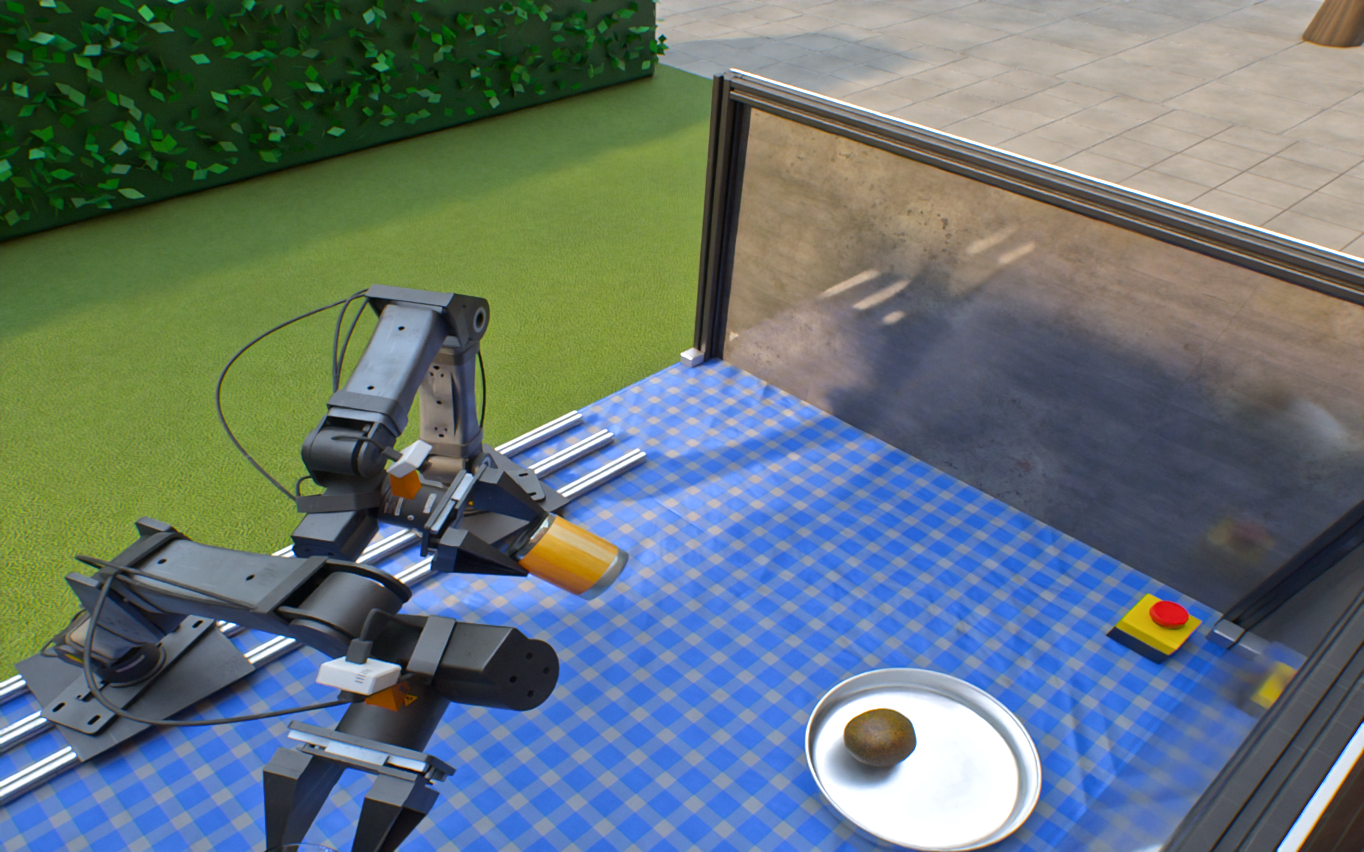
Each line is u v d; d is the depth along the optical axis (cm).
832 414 146.5
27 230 334.1
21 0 287.7
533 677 61.9
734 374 154.7
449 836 92.4
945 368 123.2
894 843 88.4
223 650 106.5
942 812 95.5
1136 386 104.5
